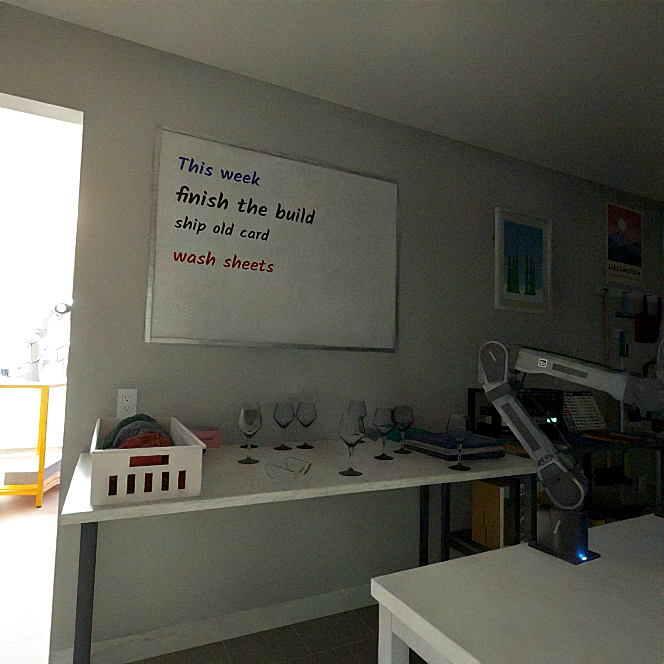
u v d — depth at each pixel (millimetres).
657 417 3077
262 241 2048
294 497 1270
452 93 2155
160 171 1872
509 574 778
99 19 1744
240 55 1927
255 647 1856
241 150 2026
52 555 2672
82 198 1753
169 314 1860
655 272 3374
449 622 626
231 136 2021
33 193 3609
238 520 1953
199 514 1885
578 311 2977
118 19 1742
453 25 1728
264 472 1470
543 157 2776
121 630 1740
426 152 2493
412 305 2403
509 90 2120
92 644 1693
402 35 1787
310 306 2136
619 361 3138
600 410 3026
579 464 900
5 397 5267
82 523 1075
